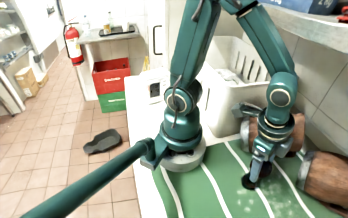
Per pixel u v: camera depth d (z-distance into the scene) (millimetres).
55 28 3445
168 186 424
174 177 446
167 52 846
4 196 1103
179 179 442
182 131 393
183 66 302
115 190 1266
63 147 1552
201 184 430
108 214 1101
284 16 248
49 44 2965
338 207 341
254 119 446
